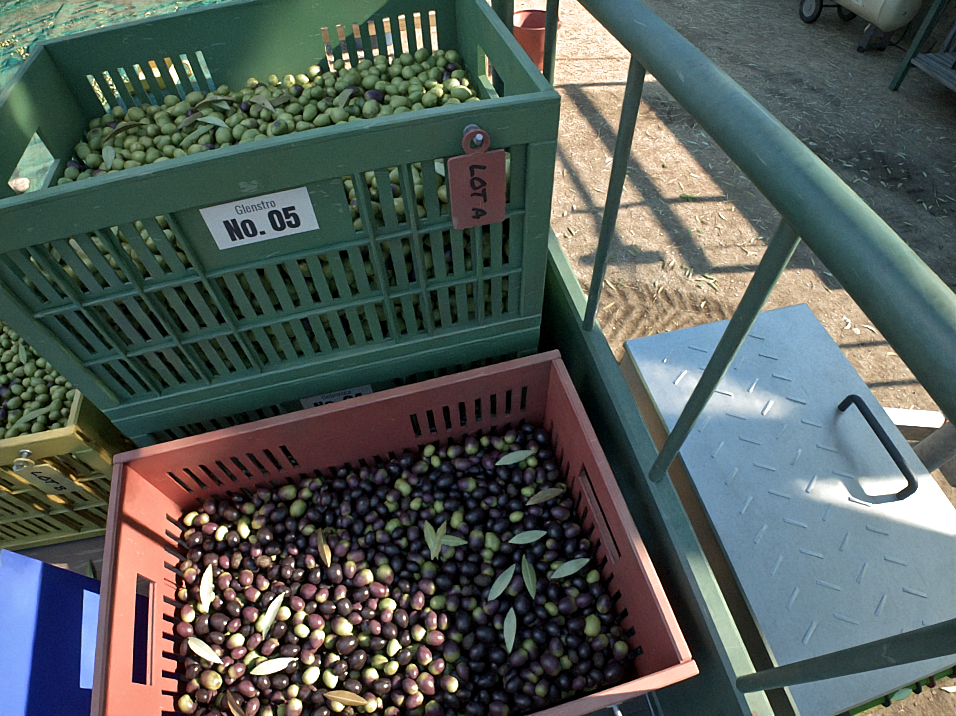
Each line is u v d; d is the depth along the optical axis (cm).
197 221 43.1
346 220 47.1
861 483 65.2
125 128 57.7
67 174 54.1
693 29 328.8
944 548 59.6
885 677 52.0
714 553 64.5
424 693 53.1
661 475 51.3
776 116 263.0
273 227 45.6
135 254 45.7
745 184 228.5
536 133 43.7
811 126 257.2
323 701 52.5
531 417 72.1
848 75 291.7
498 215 47.7
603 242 52.9
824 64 300.0
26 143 50.0
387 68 64.9
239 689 52.8
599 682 52.5
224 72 64.0
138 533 55.4
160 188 39.0
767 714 40.2
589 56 305.1
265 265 47.9
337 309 54.7
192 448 57.5
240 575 59.9
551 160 46.2
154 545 58.1
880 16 286.9
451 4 64.5
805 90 280.1
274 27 61.4
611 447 63.7
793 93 277.8
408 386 60.5
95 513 75.7
